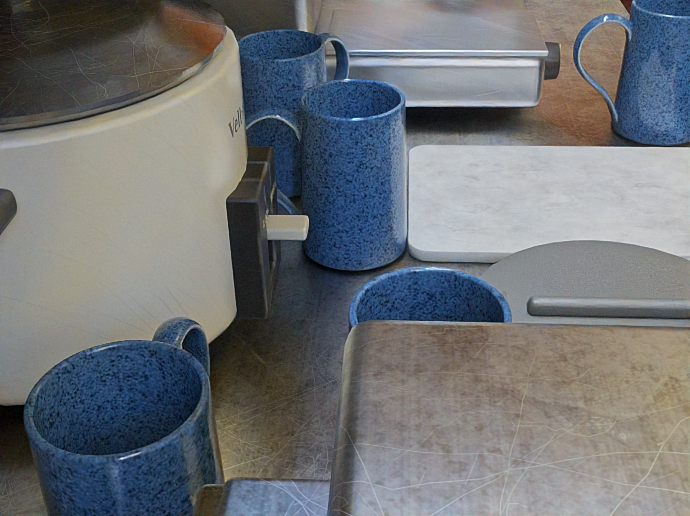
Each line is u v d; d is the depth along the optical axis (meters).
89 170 0.481
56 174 0.475
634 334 0.322
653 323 0.598
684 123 0.894
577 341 0.319
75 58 0.489
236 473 0.540
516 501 0.257
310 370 0.620
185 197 0.531
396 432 0.282
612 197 0.797
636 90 0.890
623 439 0.277
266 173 0.604
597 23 0.872
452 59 0.929
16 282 0.501
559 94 1.026
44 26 0.515
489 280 0.647
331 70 0.940
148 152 0.499
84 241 0.500
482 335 0.323
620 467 0.267
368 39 0.954
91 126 0.473
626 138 0.925
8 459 0.553
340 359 0.630
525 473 0.266
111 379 0.443
